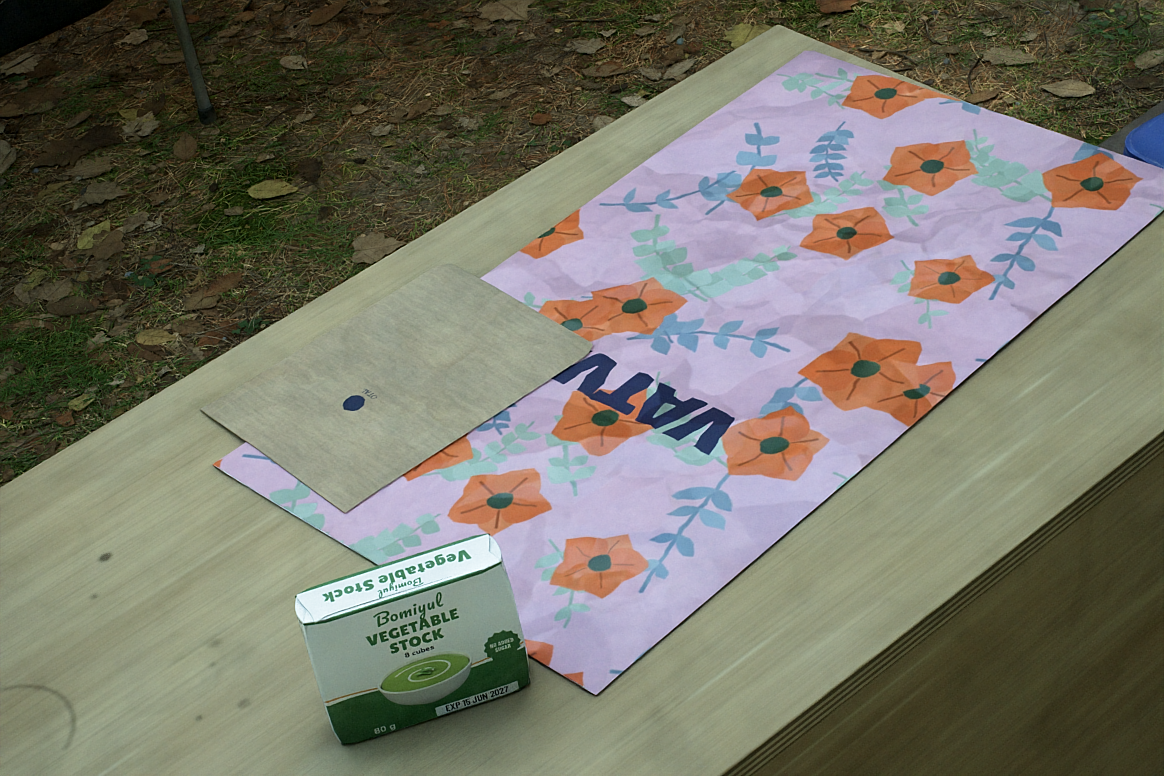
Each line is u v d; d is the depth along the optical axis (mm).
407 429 1162
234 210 3473
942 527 1048
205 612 1084
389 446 1154
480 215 1307
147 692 1048
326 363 1217
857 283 1198
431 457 1143
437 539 1095
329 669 973
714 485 1094
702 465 1107
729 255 1236
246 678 1044
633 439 1130
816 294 1196
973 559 1029
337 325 1246
